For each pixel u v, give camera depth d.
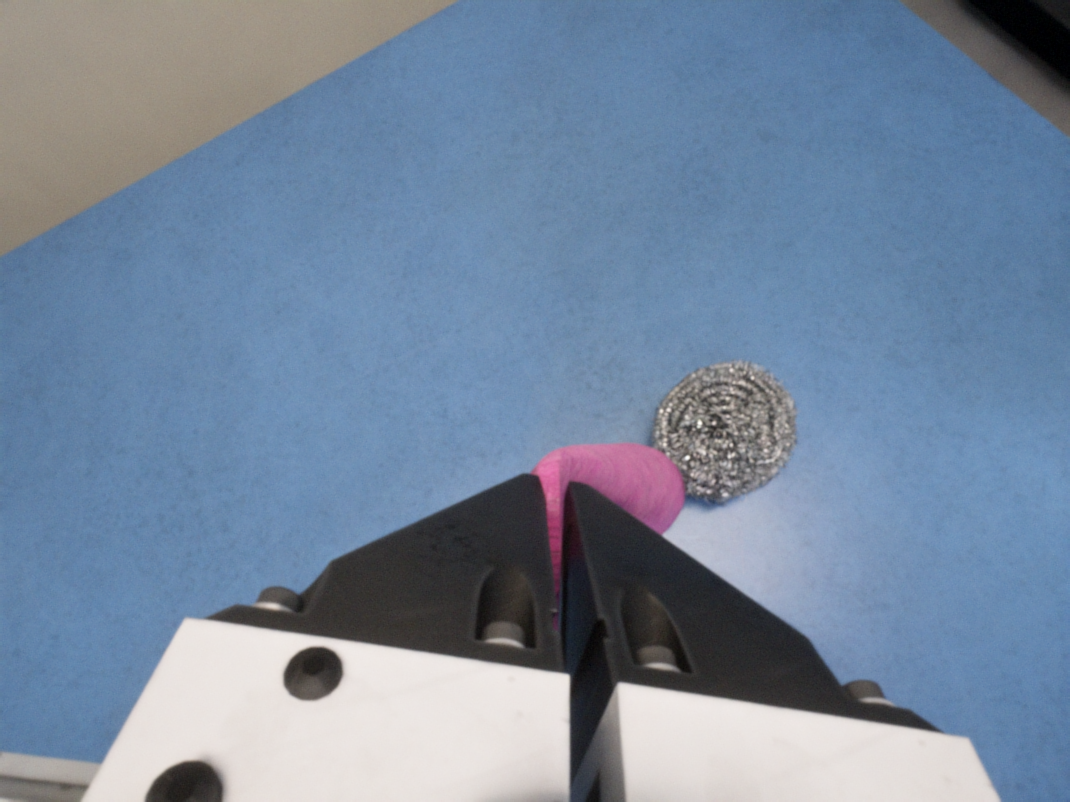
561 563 0.130
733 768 0.071
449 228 0.451
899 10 0.484
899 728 0.078
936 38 0.473
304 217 0.461
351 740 0.065
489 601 0.093
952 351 0.399
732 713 0.076
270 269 0.450
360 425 0.409
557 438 0.398
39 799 0.070
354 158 0.475
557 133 0.470
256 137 0.487
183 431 0.416
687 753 0.071
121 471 0.410
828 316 0.411
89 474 0.411
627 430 0.397
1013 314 0.404
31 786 0.071
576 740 0.091
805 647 0.094
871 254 0.423
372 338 0.428
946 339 0.401
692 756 0.071
